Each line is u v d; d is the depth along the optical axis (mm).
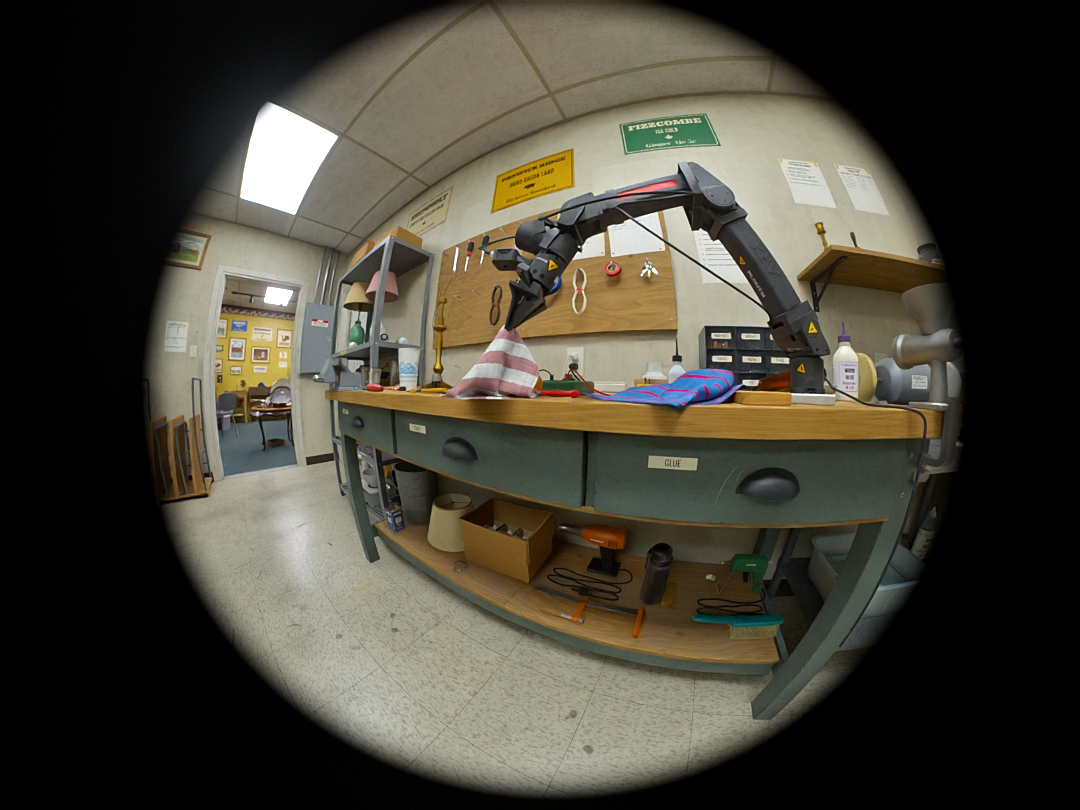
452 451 458
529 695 394
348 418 764
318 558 773
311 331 1883
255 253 1188
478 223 1226
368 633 494
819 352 246
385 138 879
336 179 1065
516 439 423
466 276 1216
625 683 422
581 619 539
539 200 1052
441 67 513
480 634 622
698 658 351
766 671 265
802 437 211
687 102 660
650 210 361
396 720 230
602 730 275
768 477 246
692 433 274
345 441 860
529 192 1074
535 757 203
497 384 383
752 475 265
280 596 457
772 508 250
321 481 1638
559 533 1054
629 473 343
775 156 543
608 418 319
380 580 786
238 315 3002
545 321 1021
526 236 395
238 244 996
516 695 391
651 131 773
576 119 935
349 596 630
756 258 282
